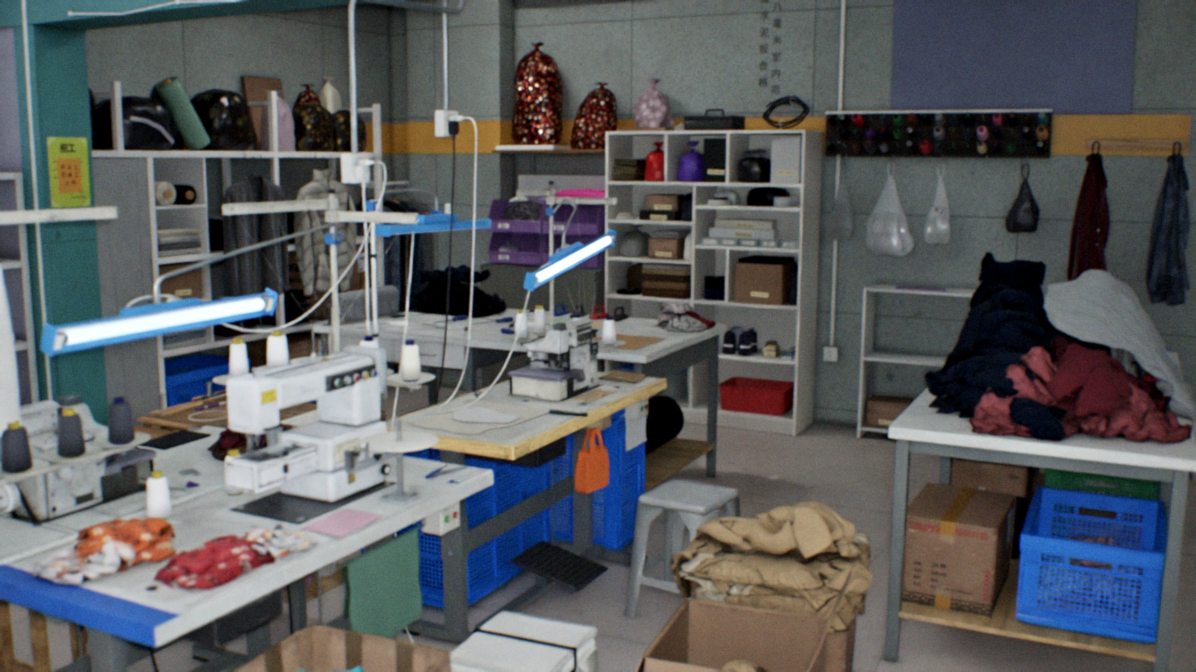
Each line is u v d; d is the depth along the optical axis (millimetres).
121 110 5339
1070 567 3300
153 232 5579
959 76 6137
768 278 6452
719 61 6784
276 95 6456
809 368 6653
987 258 4781
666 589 3801
